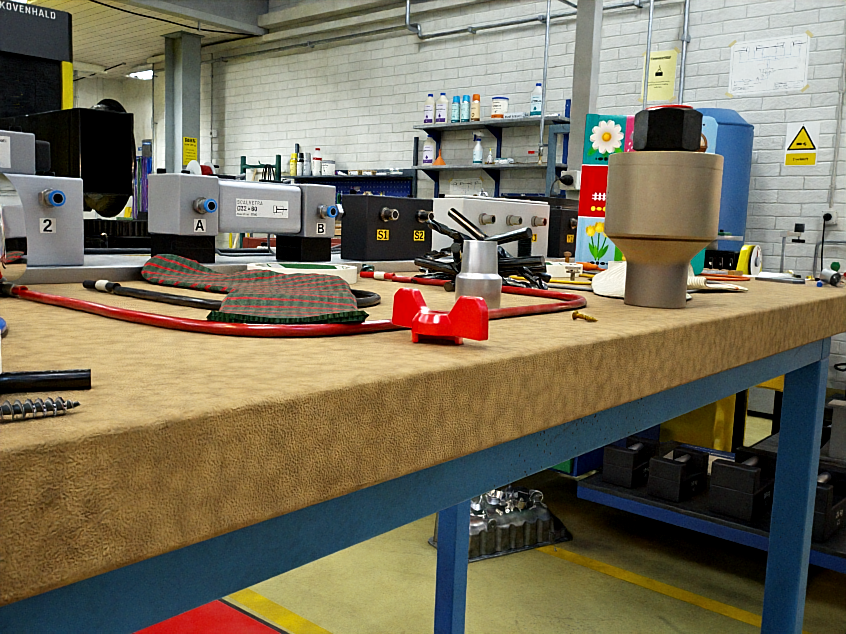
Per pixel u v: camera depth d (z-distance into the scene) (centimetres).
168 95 761.8
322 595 197.4
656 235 54.4
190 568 28.5
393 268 85.2
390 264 84.8
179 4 661.1
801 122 439.9
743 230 436.0
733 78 462.2
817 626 191.2
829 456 268.7
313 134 700.7
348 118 671.0
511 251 104.2
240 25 706.7
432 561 219.7
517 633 182.6
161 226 68.0
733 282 90.6
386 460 28.4
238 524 23.6
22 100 543.8
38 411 20.5
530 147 555.5
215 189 68.6
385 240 85.6
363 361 30.7
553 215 113.5
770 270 455.6
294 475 25.1
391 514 36.7
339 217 82.6
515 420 34.7
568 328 43.2
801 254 444.2
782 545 98.0
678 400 61.6
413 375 29.1
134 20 699.1
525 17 551.5
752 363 74.4
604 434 52.5
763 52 450.5
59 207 58.5
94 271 59.8
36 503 18.9
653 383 45.4
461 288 51.0
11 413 20.0
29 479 18.7
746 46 456.4
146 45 801.8
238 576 30.2
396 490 36.8
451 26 593.9
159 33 746.1
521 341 37.6
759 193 456.9
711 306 59.5
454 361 31.4
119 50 831.8
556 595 202.2
